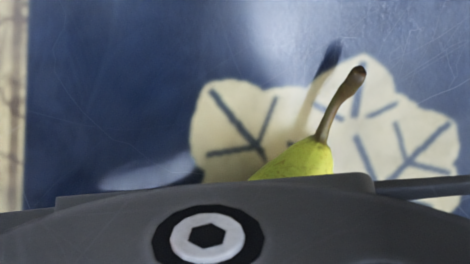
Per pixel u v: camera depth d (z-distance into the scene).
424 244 0.077
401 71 0.287
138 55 0.279
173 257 0.079
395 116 0.293
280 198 0.083
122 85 0.282
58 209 0.185
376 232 0.079
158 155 0.292
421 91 0.290
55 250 0.082
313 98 0.288
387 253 0.077
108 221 0.084
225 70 0.283
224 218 0.081
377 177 0.300
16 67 0.278
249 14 0.277
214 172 0.295
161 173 0.294
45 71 0.279
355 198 0.082
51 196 0.294
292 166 0.280
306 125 0.292
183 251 0.079
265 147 0.293
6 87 0.280
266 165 0.286
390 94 0.290
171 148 0.291
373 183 0.180
